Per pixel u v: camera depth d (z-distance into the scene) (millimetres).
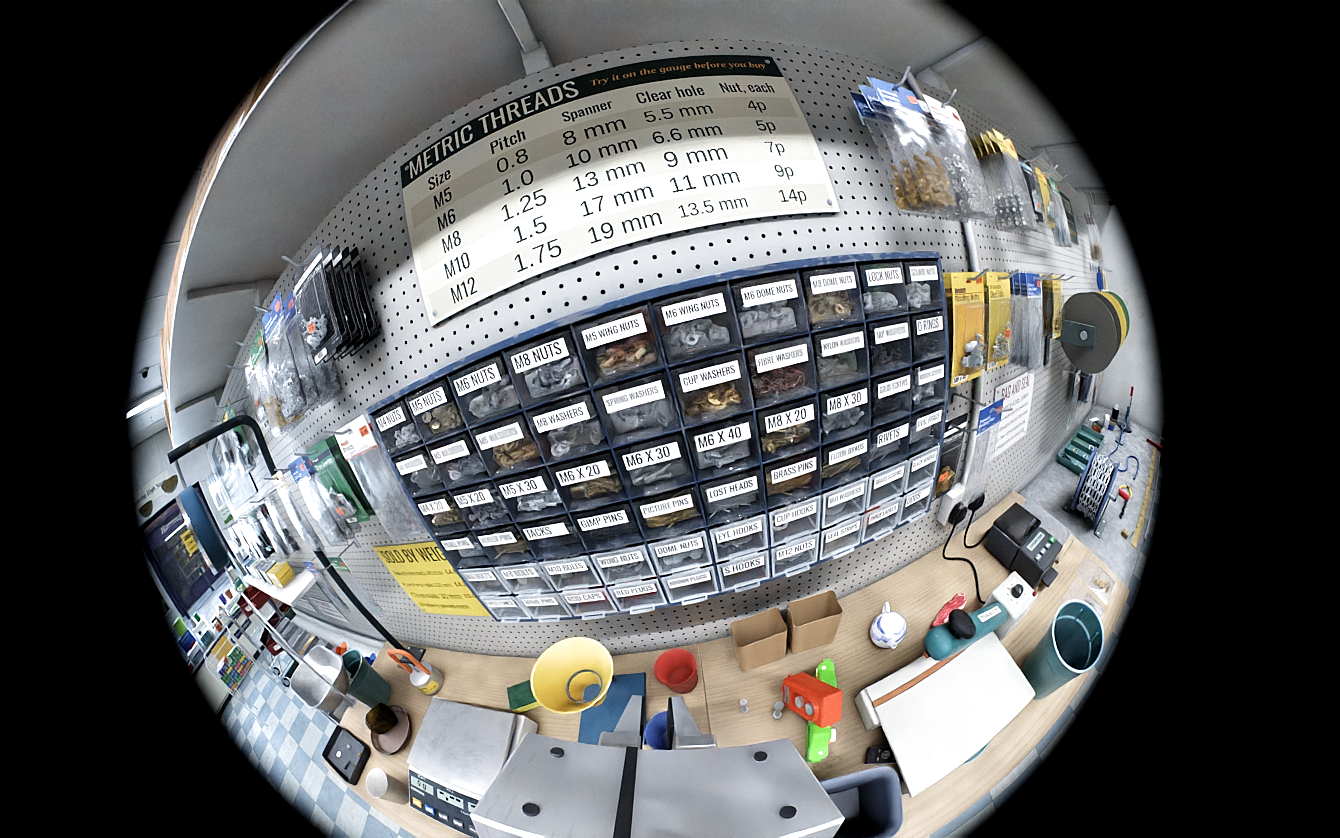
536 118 260
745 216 318
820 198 301
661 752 82
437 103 245
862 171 281
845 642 463
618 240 331
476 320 365
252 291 270
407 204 289
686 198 311
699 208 316
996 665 173
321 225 273
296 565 628
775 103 248
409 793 178
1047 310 266
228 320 253
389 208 290
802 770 58
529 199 306
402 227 306
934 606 413
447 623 614
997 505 507
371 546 525
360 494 381
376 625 554
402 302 348
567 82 238
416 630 653
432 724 355
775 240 333
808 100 242
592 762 73
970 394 400
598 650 452
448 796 203
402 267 329
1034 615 196
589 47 242
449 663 619
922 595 456
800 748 295
